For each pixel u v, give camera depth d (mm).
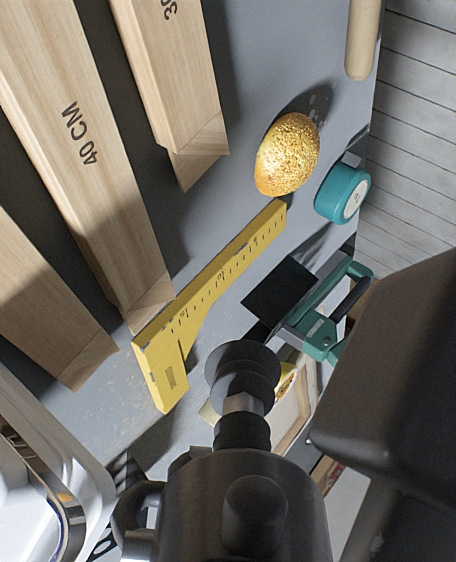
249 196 521
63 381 407
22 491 259
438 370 51
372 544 63
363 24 471
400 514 61
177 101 341
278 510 106
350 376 64
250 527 105
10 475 255
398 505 61
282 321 652
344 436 58
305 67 482
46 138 277
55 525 282
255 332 704
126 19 288
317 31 467
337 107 576
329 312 985
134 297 416
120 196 344
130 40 300
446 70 1610
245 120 449
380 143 2001
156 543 123
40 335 351
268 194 508
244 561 108
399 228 2297
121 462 599
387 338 60
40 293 331
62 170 296
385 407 52
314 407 1227
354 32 482
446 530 62
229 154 420
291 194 595
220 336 640
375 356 60
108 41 301
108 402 508
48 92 264
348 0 482
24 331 337
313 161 501
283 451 1206
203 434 773
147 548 127
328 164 634
